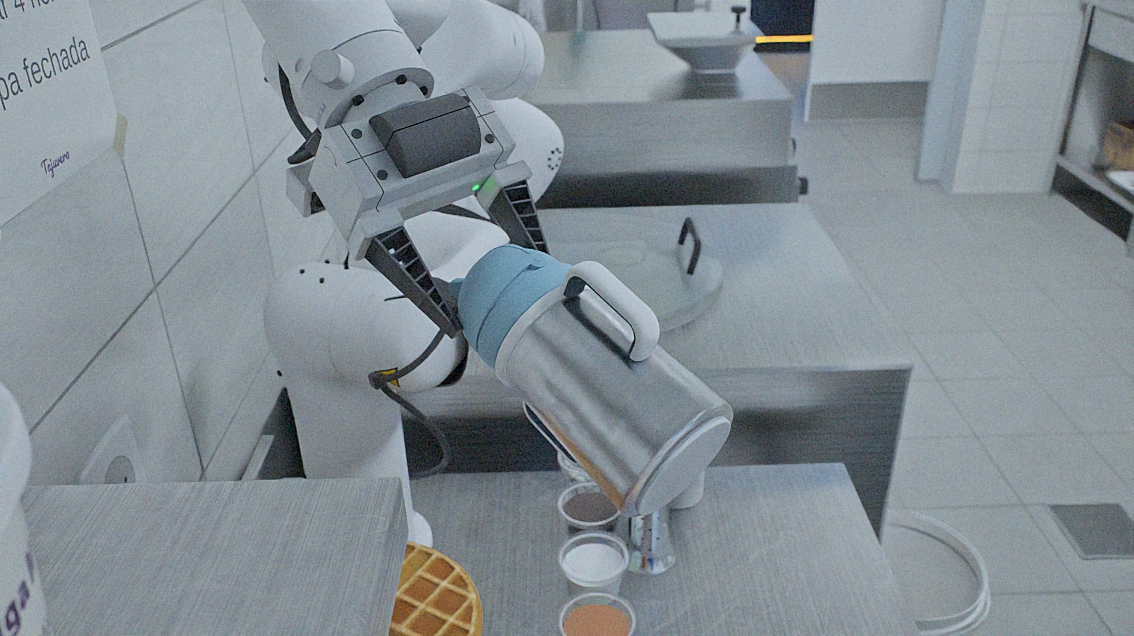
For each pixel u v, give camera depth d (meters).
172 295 0.835
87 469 0.670
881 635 0.827
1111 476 2.436
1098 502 2.338
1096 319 3.193
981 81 4.040
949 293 3.390
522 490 1.019
